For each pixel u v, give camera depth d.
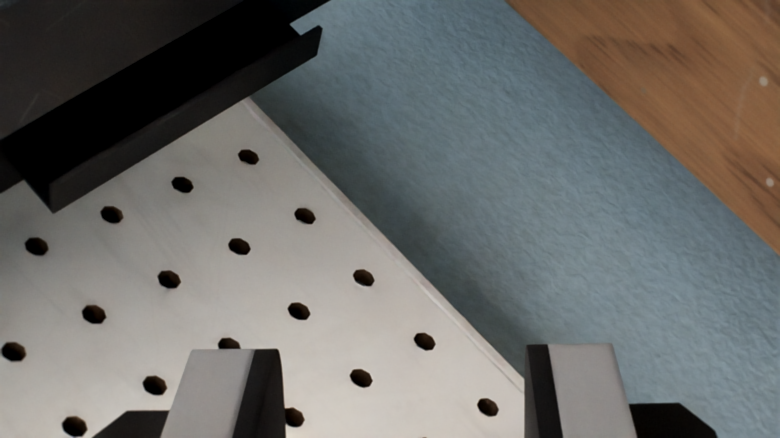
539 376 0.118
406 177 0.521
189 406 0.115
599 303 0.512
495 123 0.557
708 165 0.521
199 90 0.391
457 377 0.436
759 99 0.499
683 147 0.525
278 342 0.422
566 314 0.504
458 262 0.503
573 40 0.542
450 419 0.424
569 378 0.118
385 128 0.535
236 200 0.452
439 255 0.502
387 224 0.503
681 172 0.575
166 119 0.373
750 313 0.535
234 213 0.449
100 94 0.368
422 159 0.530
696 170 0.525
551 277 0.513
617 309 0.513
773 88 0.494
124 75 0.370
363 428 0.412
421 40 0.575
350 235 0.459
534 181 0.543
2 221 0.417
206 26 0.380
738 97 0.504
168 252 0.430
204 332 0.415
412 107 0.547
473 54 0.580
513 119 0.562
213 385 0.118
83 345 0.399
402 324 0.442
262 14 0.395
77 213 0.428
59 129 0.366
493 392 0.436
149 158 0.452
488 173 0.537
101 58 0.393
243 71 0.384
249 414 0.113
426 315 0.448
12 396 0.380
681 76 0.517
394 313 0.444
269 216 0.453
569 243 0.527
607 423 0.111
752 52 0.495
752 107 0.502
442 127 0.545
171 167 0.452
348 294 0.443
